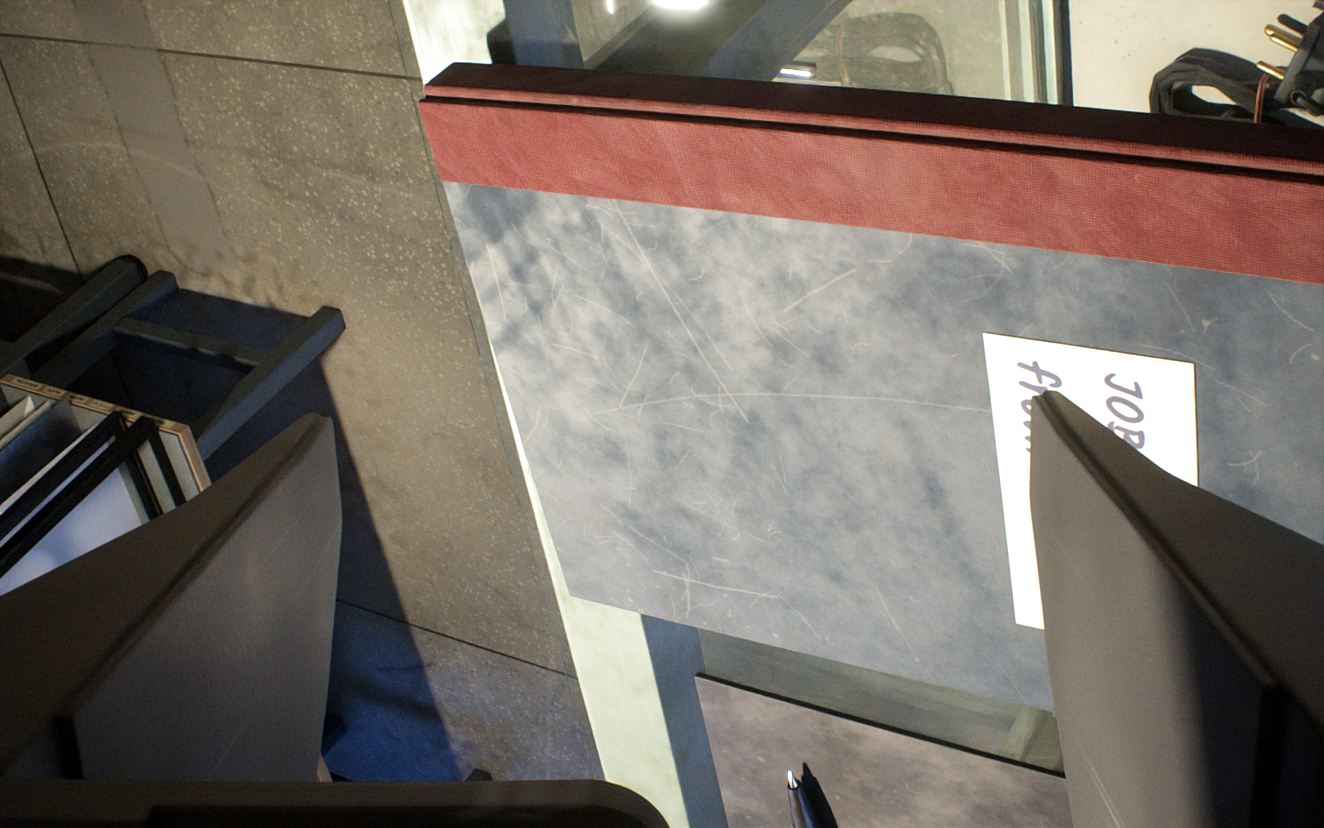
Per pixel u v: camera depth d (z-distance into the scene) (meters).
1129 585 0.140
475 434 2.249
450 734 2.740
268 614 0.155
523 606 2.425
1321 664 0.111
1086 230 0.458
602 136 0.524
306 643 0.166
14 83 2.313
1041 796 0.632
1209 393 0.468
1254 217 0.429
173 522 0.147
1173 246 0.447
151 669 0.127
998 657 0.572
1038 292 0.478
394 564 2.527
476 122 0.547
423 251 2.090
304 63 2.001
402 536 2.473
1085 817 0.157
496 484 2.289
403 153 2.007
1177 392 0.473
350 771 2.996
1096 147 0.445
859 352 0.524
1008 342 0.493
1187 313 0.457
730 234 0.522
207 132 2.164
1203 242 0.441
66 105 2.281
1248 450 0.473
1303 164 0.418
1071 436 0.162
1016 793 0.639
